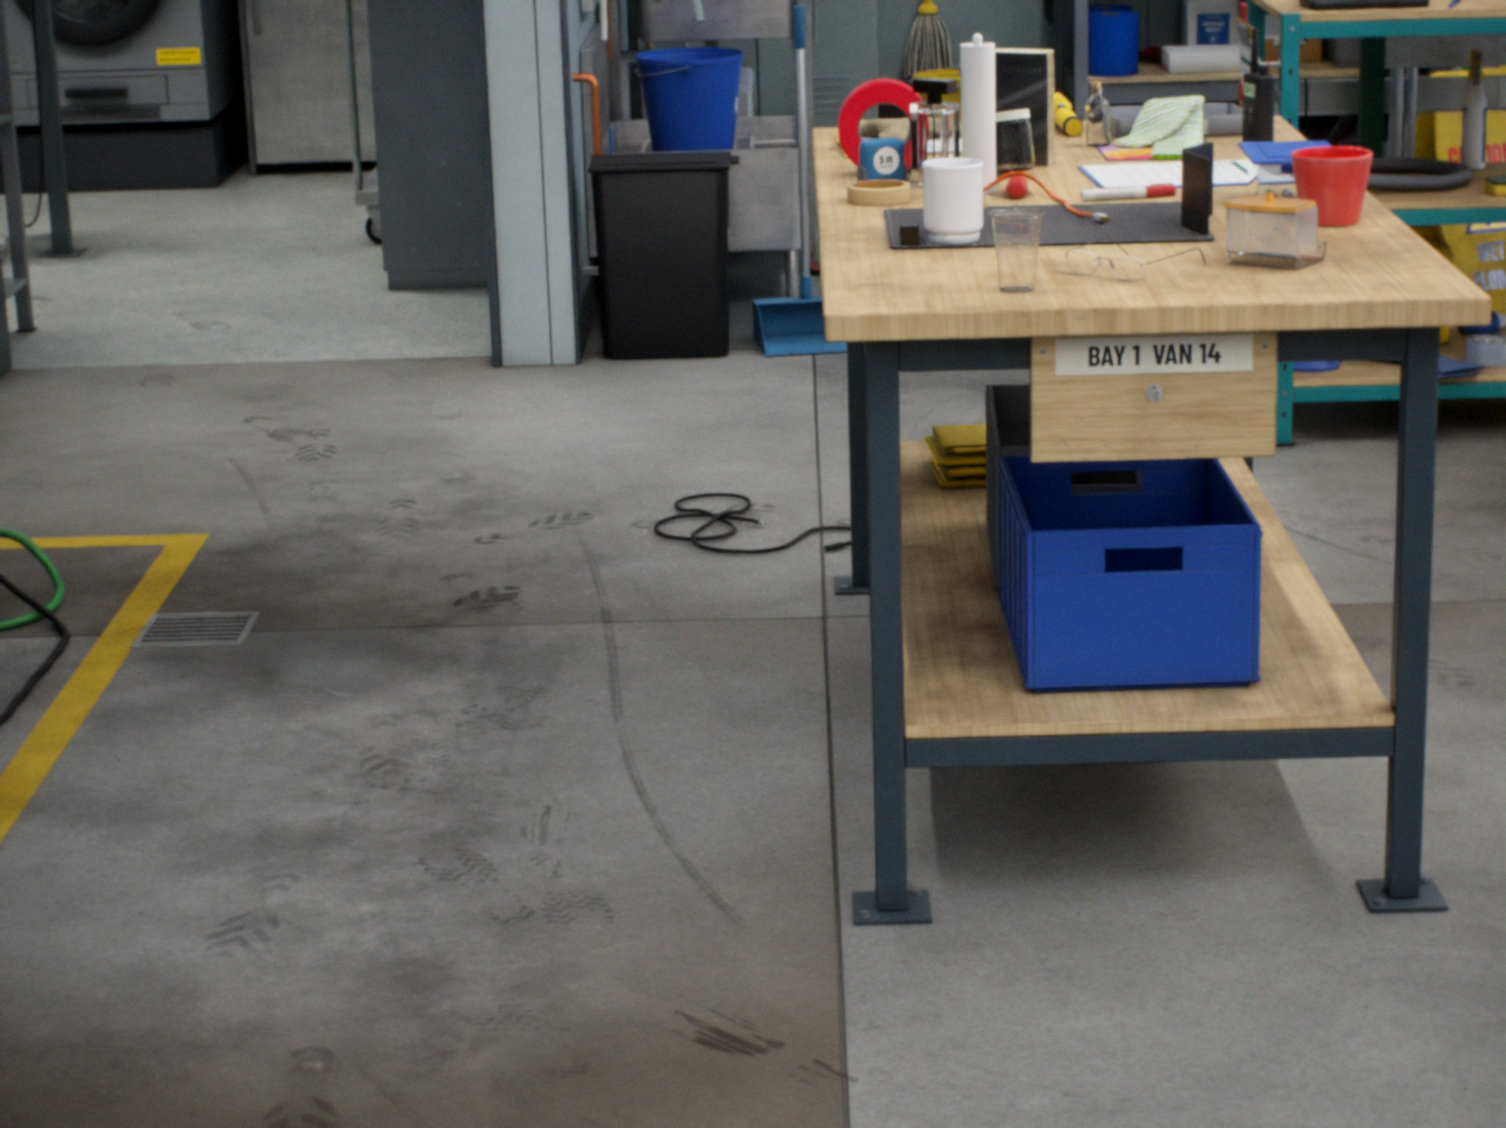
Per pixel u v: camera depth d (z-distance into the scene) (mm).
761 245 7581
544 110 6950
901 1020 3565
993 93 4390
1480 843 4048
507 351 7110
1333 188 4048
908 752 3808
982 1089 3383
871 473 3707
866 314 3601
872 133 4966
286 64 10007
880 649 3770
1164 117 4865
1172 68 10088
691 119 7719
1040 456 3686
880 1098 3369
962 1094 3372
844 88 10014
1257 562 3851
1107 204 4279
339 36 9980
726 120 7764
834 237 4105
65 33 9673
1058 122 4992
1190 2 10321
